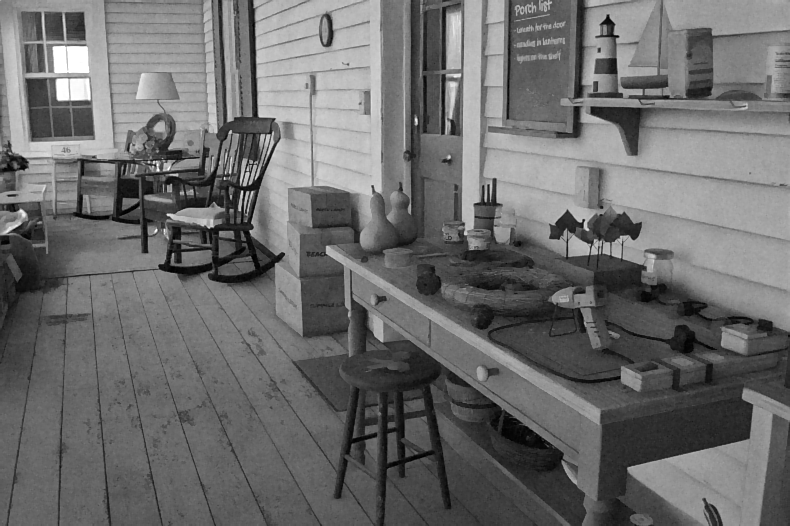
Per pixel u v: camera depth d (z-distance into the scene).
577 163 2.352
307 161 5.137
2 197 6.001
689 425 1.412
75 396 3.316
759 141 1.704
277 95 5.741
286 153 5.646
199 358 3.796
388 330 4.002
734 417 1.452
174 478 2.604
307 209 4.128
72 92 8.276
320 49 4.632
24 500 2.453
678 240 1.966
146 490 2.522
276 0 5.549
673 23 1.908
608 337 1.483
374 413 3.134
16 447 2.827
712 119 1.816
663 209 1.999
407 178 3.861
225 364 3.710
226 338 4.106
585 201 2.247
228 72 7.445
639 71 2.042
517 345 1.552
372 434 2.477
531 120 2.520
